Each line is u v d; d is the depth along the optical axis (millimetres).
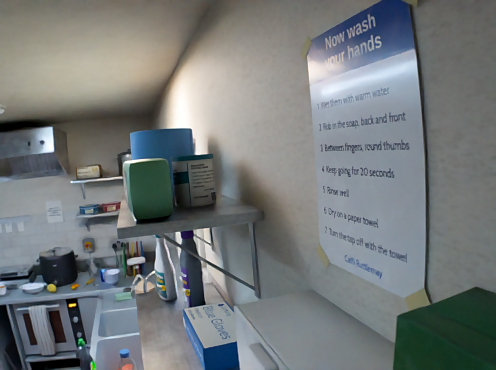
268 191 705
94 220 3484
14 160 3036
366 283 423
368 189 401
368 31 363
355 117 409
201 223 696
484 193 255
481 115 250
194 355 835
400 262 358
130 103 2687
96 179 3227
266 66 648
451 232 292
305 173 551
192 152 1125
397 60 329
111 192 3523
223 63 911
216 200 922
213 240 1242
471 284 272
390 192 365
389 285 377
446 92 281
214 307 964
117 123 3495
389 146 359
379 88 362
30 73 1398
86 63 1412
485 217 256
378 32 348
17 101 1938
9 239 3207
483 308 225
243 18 735
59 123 3308
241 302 982
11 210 3201
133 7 918
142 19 1021
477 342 185
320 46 460
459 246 284
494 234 248
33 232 3287
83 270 3432
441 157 297
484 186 255
